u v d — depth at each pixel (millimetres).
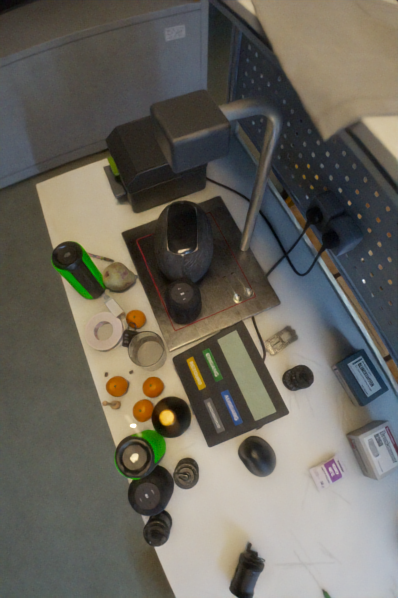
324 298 837
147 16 1469
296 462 697
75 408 1589
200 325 794
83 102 1770
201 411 694
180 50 1718
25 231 1963
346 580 602
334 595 590
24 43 1384
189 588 605
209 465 697
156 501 574
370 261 676
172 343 779
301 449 707
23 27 1454
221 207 917
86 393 1615
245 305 811
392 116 258
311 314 821
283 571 615
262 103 429
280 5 324
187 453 706
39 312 1771
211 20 2838
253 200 663
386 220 585
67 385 1629
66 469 1484
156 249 736
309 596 593
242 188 964
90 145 2067
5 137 1738
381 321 717
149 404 706
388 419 726
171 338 784
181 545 637
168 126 397
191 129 395
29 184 2098
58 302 1792
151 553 1354
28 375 1646
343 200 681
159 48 1659
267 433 720
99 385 759
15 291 1817
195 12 1540
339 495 670
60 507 1421
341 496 669
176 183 881
